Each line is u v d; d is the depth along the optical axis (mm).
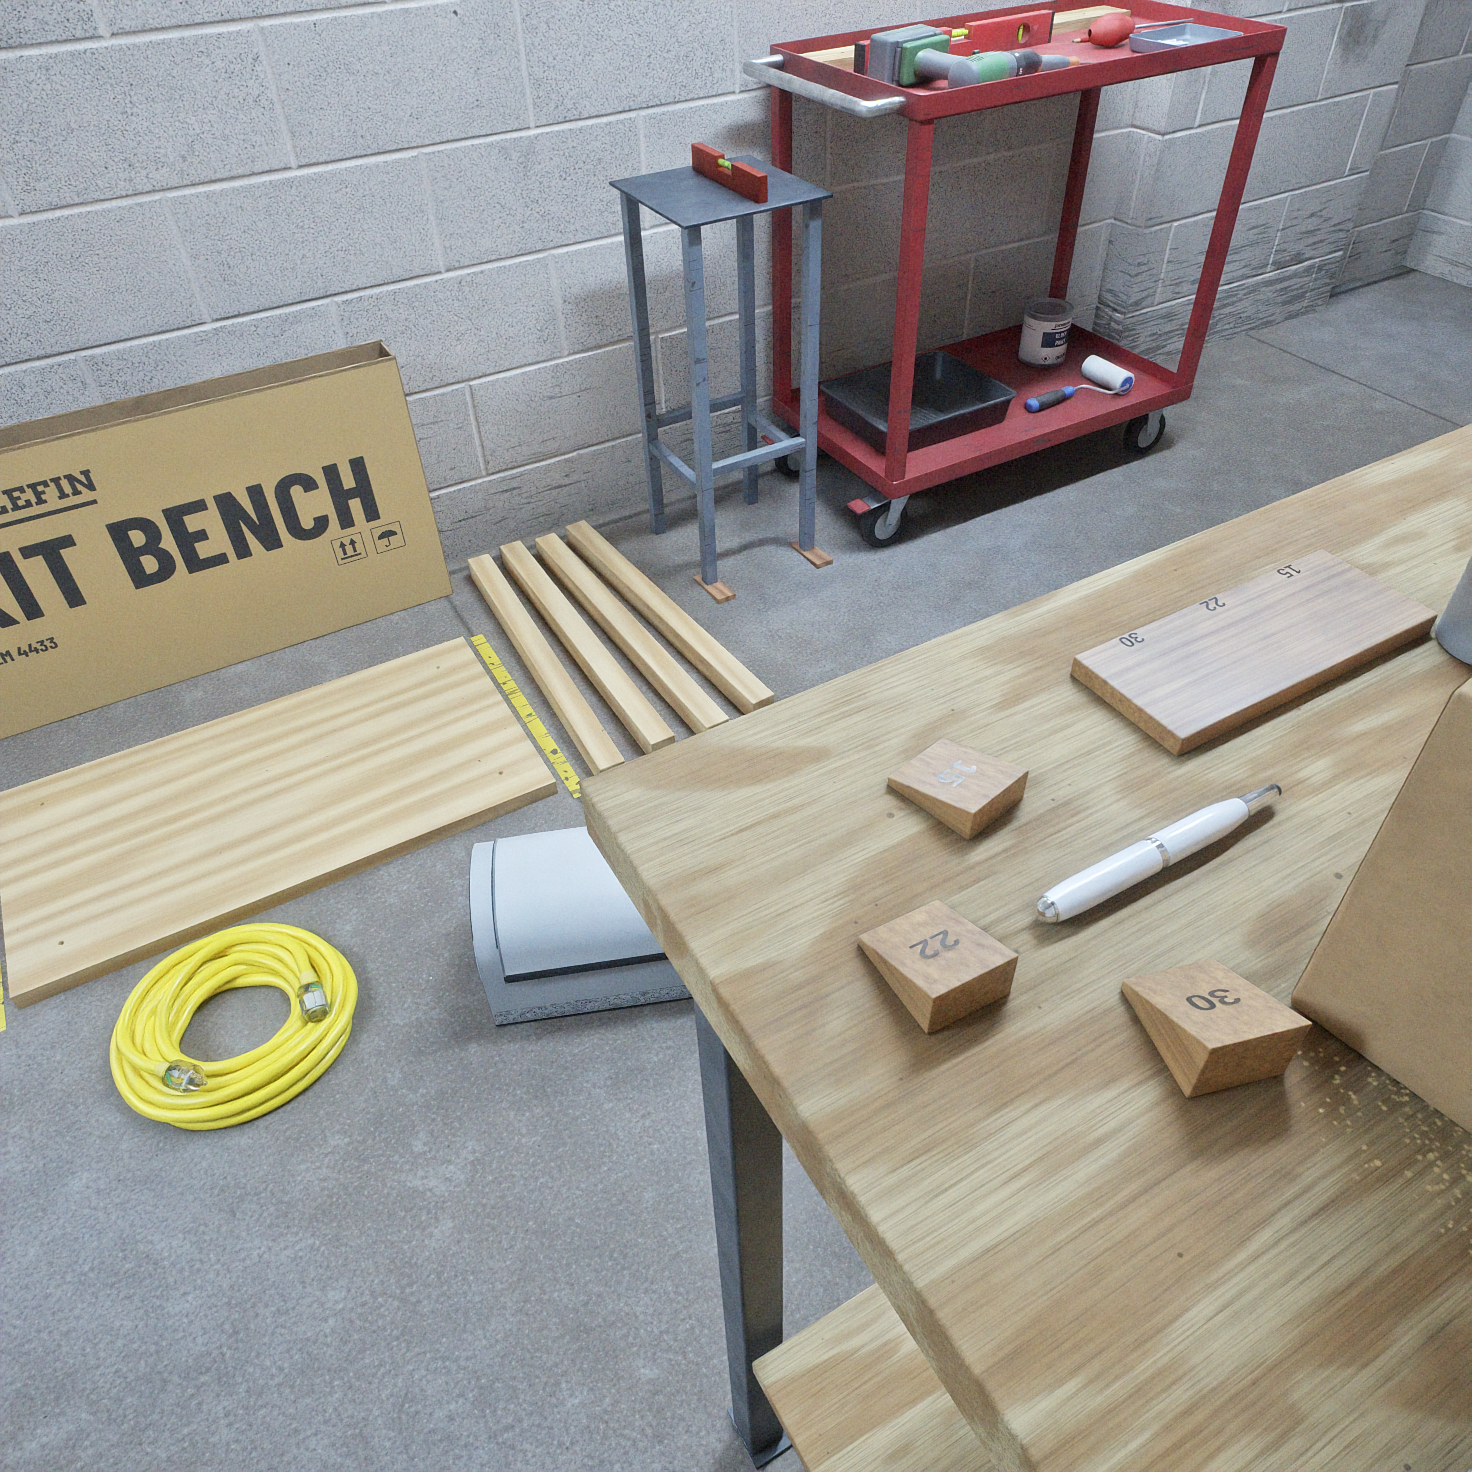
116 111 1605
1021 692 571
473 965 1547
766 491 2486
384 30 1712
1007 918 464
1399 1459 317
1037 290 2698
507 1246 1258
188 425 1785
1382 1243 362
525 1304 1211
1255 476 2475
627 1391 1145
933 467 2257
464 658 2019
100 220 1671
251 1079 1372
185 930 1577
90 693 1961
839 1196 394
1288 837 493
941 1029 425
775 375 2398
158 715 1967
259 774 1806
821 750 543
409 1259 1250
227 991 1527
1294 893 470
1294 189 2805
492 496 2275
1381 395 2748
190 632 1989
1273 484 2447
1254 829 497
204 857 1675
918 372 2523
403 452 1994
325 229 1832
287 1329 1199
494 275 2016
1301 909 463
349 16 1679
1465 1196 372
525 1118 1374
